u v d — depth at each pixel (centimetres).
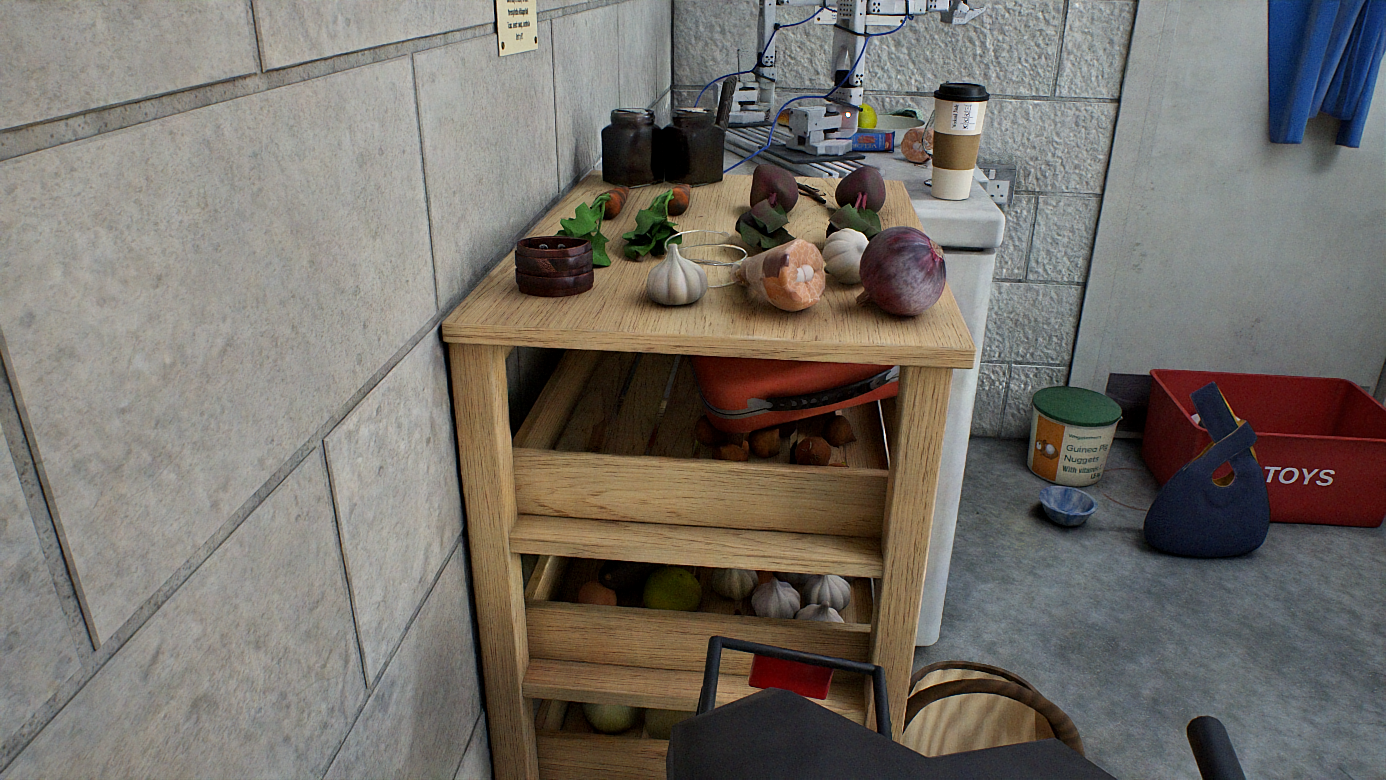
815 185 131.4
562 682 99.5
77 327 39.4
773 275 80.3
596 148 144.4
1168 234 232.2
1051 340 243.5
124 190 41.8
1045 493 220.7
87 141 39.4
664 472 91.3
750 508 91.9
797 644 98.2
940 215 140.0
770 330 80.4
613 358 129.6
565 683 99.3
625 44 163.9
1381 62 210.9
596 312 83.9
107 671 42.2
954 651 177.5
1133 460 246.2
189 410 47.5
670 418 113.1
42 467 37.9
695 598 104.7
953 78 219.7
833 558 88.9
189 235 46.7
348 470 66.0
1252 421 242.7
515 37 98.9
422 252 77.5
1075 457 229.4
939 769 29.6
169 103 45.0
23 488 37.3
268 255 54.2
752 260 85.8
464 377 84.4
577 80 129.3
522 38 101.5
